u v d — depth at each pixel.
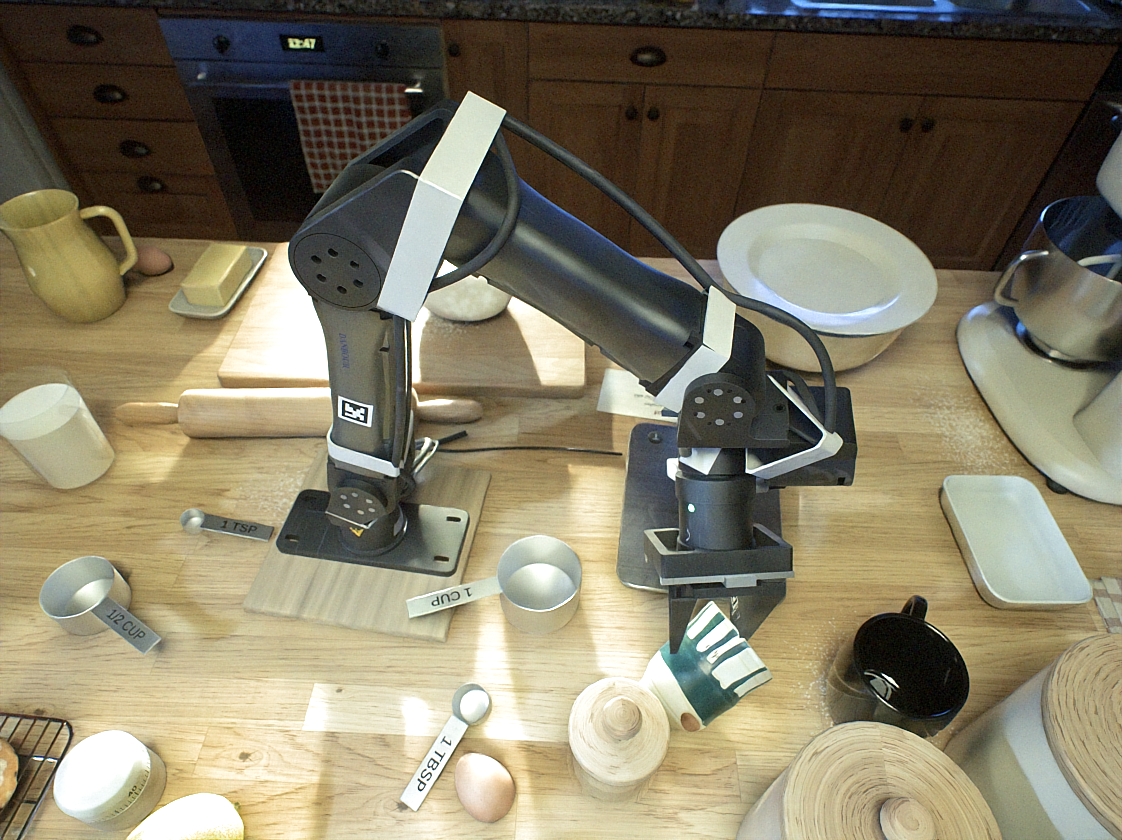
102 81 2.029
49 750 0.582
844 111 2.020
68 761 0.537
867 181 2.185
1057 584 0.721
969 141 2.073
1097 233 0.904
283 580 0.698
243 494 0.778
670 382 0.460
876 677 0.648
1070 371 0.887
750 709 0.635
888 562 0.739
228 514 0.760
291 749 0.604
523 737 0.615
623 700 0.523
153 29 1.918
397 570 0.708
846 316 0.806
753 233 0.912
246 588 0.703
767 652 0.671
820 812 0.434
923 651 0.609
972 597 0.714
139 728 0.612
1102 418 0.787
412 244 0.396
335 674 0.648
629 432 0.850
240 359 0.887
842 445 0.478
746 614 0.556
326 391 0.809
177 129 2.131
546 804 0.580
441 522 0.735
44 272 0.885
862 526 0.768
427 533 0.726
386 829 0.566
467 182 0.377
